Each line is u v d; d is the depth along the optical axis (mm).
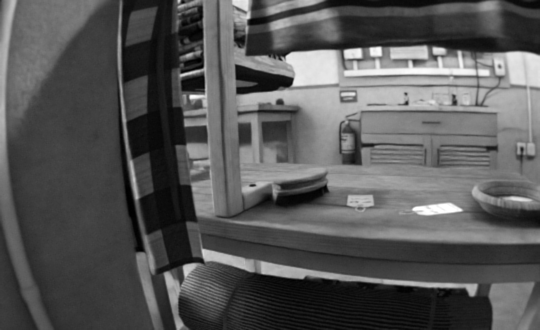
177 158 381
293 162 2648
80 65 235
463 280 332
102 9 245
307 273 1308
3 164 164
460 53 1847
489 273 310
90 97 250
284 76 751
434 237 322
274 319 563
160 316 664
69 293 225
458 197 471
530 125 1635
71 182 236
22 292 172
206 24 429
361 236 361
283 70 739
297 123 2676
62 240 225
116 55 279
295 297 587
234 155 467
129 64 355
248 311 595
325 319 524
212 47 430
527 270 276
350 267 416
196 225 388
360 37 317
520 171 1748
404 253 333
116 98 285
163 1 342
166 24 361
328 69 2458
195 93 746
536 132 1623
